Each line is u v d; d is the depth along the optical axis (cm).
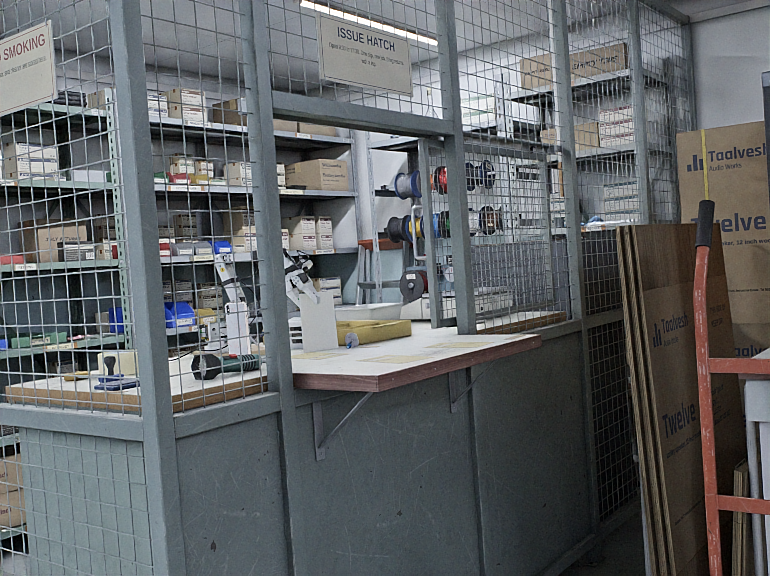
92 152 429.7
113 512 164.0
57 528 176.9
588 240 298.8
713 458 167.3
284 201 540.0
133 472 159.1
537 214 459.0
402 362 175.2
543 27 442.0
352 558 186.5
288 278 210.8
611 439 319.3
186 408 154.5
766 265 316.0
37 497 181.0
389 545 197.5
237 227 483.0
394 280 502.7
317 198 535.7
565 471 275.4
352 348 212.3
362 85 195.4
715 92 397.9
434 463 214.1
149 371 143.5
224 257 212.7
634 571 280.8
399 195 469.5
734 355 287.4
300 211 552.4
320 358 194.1
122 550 163.0
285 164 544.4
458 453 223.4
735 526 216.6
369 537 191.6
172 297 453.9
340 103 187.2
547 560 262.4
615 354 326.0
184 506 149.8
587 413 287.9
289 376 170.2
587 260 308.2
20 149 378.3
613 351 324.5
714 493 167.4
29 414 168.9
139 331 144.5
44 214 406.9
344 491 185.2
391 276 523.2
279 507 168.9
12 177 379.1
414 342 216.1
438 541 214.1
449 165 227.1
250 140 168.6
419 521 207.7
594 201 438.5
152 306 143.8
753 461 214.7
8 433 347.9
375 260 472.8
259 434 165.2
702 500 245.6
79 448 161.5
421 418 210.3
